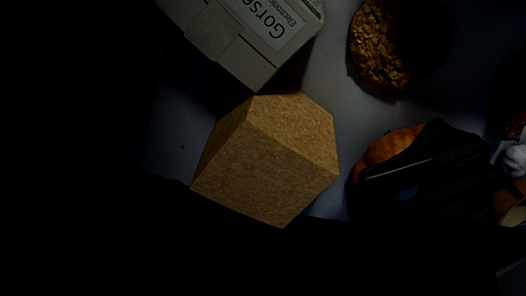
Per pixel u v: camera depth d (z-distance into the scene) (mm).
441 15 224
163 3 75
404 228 57
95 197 130
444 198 158
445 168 176
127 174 190
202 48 95
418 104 259
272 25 118
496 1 264
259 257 880
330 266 1077
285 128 134
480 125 325
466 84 285
